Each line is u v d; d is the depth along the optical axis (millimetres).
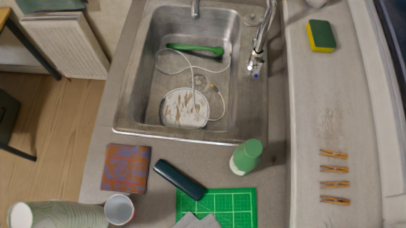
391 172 463
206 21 993
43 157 1598
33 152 1608
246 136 741
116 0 1123
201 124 909
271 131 750
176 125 912
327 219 494
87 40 1276
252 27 896
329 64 642
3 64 1769
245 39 874
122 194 672
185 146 729
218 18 972
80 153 1620
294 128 574
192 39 1067
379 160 539
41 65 1753
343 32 689
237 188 684
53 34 1236
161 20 990
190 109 940
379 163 538
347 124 578
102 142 727
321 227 488
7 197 1477
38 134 1660
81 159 1605
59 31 1206
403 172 433
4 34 1389
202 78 996
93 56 1427
